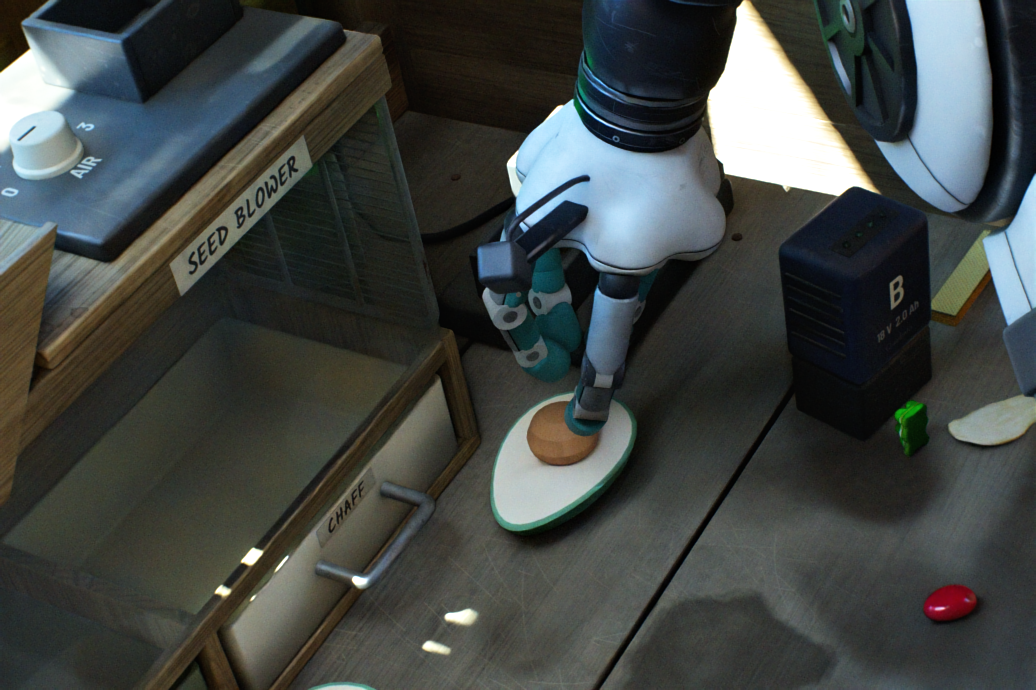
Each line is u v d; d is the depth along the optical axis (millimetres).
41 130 840
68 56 883
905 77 387
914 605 946
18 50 1146
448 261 1223
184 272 829
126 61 863
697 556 995
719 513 1016
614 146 856
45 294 760
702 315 1141
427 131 1342
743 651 942
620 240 861
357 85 908
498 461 1029
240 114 859
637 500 1032
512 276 818
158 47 878
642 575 990
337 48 910
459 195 1277
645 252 864
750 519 1009
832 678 920
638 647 955
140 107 877
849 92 429
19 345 753
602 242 864
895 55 387
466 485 1063
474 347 1153
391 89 1343
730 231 1199
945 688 905
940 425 1039
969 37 368
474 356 1147
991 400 1047
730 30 811
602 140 857
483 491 1057
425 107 1459
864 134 1257
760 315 1133
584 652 957
